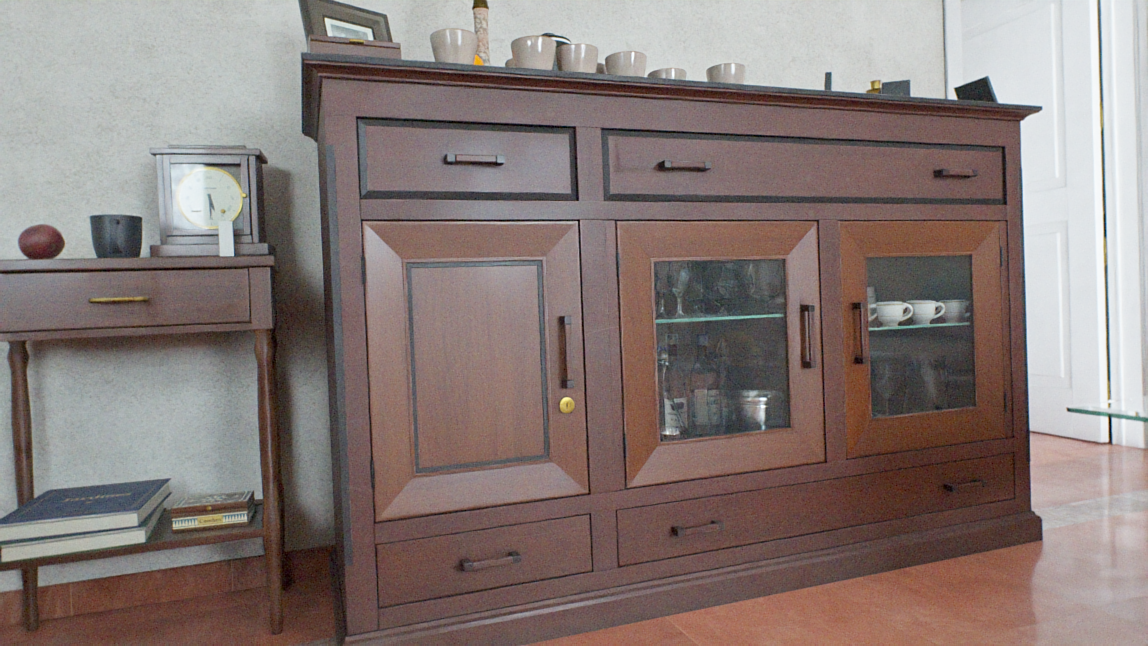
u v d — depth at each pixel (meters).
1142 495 2.273
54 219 1.663
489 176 1.432
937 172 1.798
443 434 1.417
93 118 1.688
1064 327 3.149
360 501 1.351
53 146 1.662
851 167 1.724
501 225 1.440
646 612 1.530
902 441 1.781
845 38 2.401
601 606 1.495
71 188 1.674
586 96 1.497
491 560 1.407
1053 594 1.578
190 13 1.755
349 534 1.343
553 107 1.473
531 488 1.466
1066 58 3.078
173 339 1.745
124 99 1.709
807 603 1.581
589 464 1.502
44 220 1.657
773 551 1.652
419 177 1.386
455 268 1.424
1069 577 1.665
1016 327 1.901
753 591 1.617
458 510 1.414
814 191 1.689
